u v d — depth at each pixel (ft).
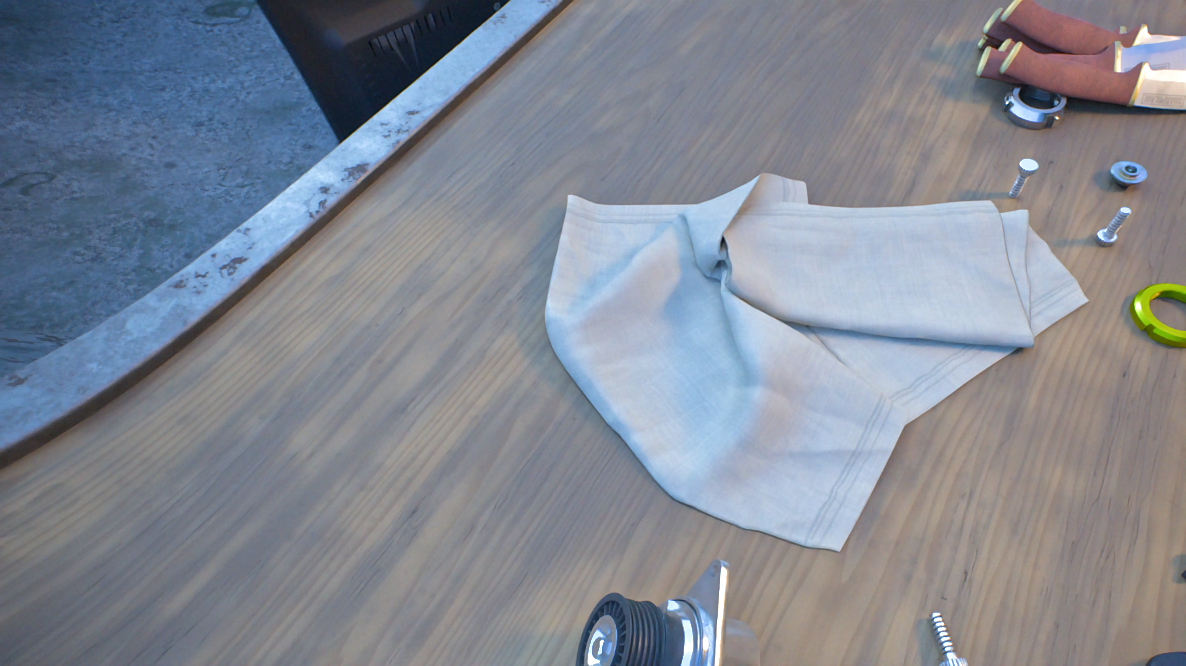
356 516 1.513
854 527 1.492
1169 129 2.161
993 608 1.402
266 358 1.733
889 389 1.668
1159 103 2.178
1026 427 1.620
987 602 1.409
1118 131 2.163
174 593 1.433
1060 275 1.853
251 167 4.585
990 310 1.760
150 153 4.627
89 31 5.202
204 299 1.782
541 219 1.984
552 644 1.369
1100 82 2.160
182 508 1.527
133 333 1.726
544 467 1.571
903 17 2.502
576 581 1.434
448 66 2.299
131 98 4.890
